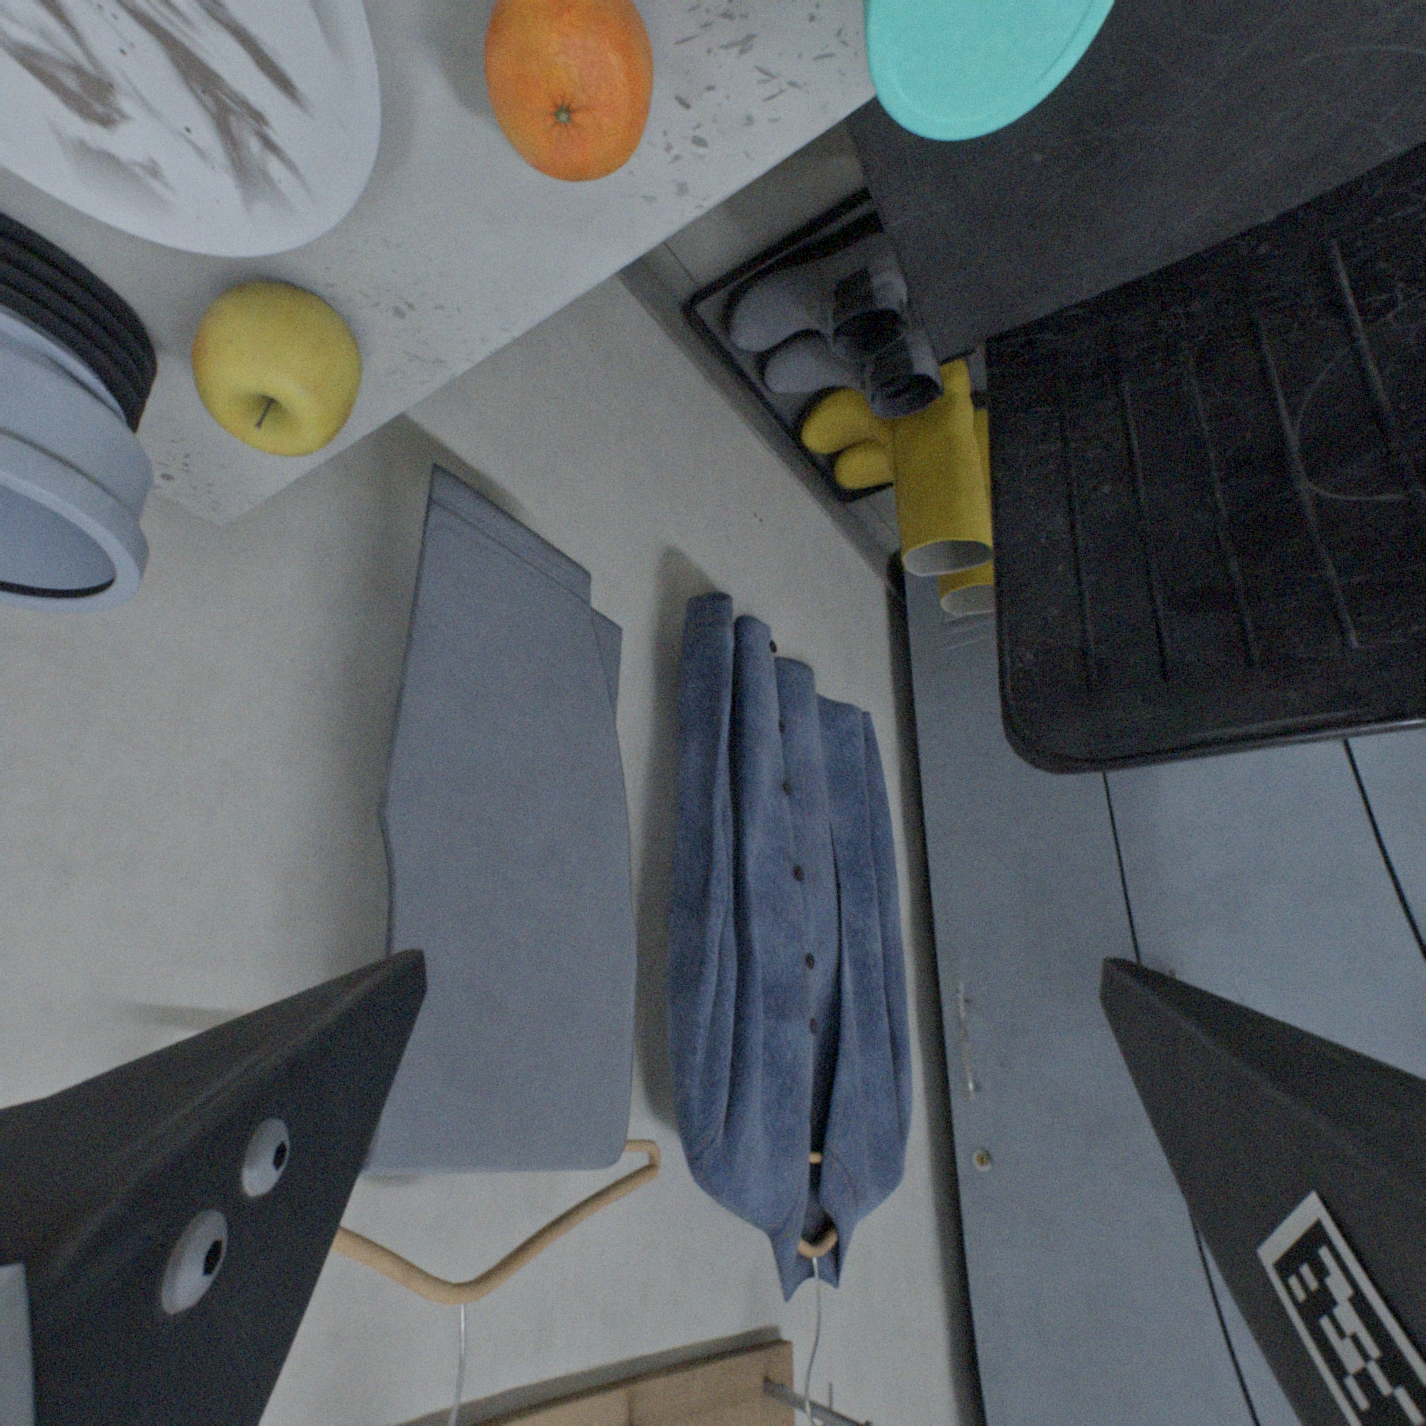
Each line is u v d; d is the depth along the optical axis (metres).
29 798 0.537
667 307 1.312
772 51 0.361
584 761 0.788
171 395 0.535
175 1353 0.072
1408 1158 0.070
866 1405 1.116
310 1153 0.090
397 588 0.794
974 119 0.283
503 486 0.941
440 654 0.679
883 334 1.211
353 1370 0.620
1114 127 0.685
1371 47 0.666
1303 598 0.686
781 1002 0.981
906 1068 1.169
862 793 1.275
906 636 1.901
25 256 0.442
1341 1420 0.078
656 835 1.023
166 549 0.634
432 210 0.423
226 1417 0.080
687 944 0.894
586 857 0.762
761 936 1.001
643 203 0.416
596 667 0.833
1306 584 0.687
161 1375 0.071
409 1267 0.571
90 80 0.387
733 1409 0.892
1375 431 0.687
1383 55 0.671
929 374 1.234
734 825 1.033
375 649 0.760
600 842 0.782
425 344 0.492
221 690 0.643
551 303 0.466
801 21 0.353
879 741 1.646
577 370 1.103
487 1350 0.704
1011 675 0.778
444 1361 0.673
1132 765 0.719
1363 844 1.223
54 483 0.409
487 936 0.656
